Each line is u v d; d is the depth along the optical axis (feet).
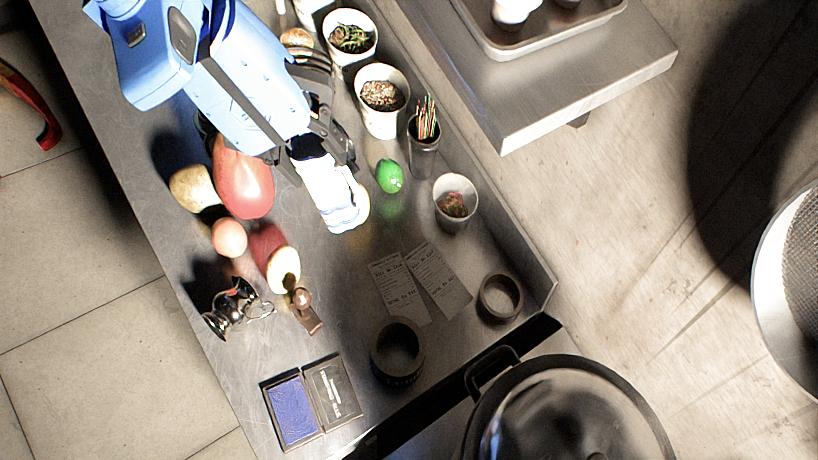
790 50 1.439
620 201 2.234
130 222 5.722
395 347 2.836
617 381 2.155
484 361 2.185
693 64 1.692
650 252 2.216
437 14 1.509
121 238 5.641
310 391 2.630
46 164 5.725
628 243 2.305
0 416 4.841
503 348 2.224
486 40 1.423
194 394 5.284
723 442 2.347
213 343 2.626
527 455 1.847
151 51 1.164
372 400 2.712
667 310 2.282
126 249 5.614
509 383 2.044
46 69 6.098
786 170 1.590
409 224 3.111
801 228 1.559
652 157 1.991
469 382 2.144
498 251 3.189
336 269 2.910
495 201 3.017
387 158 3.025
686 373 2.354
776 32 1.449
